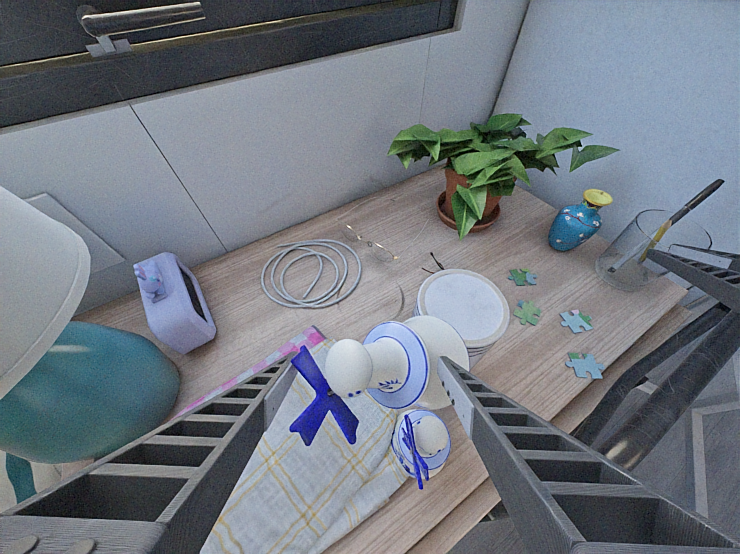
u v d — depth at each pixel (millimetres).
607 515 64
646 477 853
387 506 261
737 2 288
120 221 348
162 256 356
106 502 66
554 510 59
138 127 294
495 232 474
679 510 60
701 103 337
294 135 390
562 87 451
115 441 254
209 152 347
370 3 359
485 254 445
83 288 178
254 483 243
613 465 72
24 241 155
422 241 466
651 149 393
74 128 269
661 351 328
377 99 420
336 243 469
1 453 317
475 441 99
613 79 395
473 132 419
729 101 319
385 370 138
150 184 337
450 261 438
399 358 147
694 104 342
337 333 369
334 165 461
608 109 414
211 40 290
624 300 387
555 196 539
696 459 714
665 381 219
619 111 405
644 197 423
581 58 415
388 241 468
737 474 852
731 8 293
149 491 66
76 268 180
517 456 75
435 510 258
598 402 333
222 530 220
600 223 389
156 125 301
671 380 216
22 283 147
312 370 137
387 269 432
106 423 239
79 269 180
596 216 390
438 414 307
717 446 896
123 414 249
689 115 349
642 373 314
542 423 91
